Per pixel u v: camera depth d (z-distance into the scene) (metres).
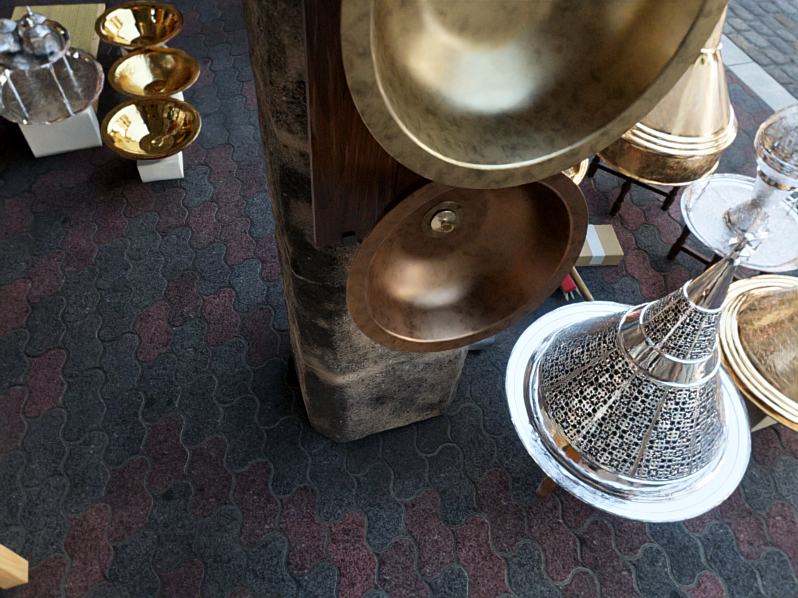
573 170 2.069
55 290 2.166
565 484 1.423
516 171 0.753
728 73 3.266
